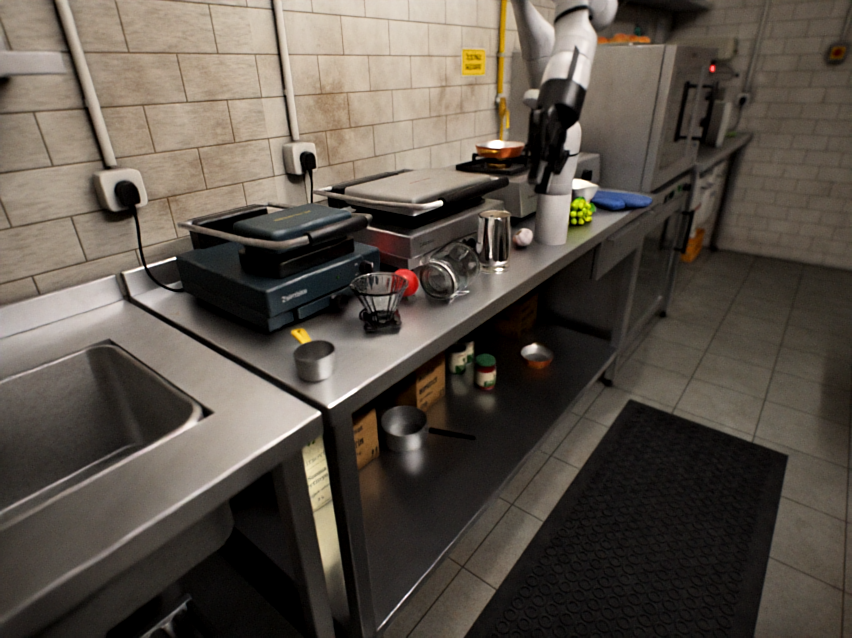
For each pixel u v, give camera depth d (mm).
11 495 875
